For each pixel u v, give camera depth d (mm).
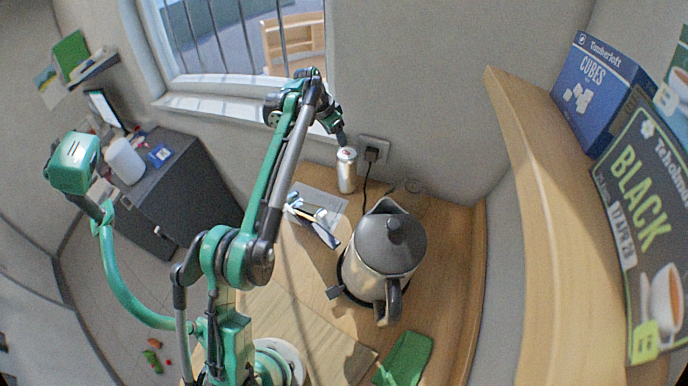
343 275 433
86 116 1217
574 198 75
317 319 413
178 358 856
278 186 189
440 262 501
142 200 651
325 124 408
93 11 379
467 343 332
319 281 479
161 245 1194
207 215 1075
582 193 77
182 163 831
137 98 849
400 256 298
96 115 1446
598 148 89
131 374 642
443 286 461
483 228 492
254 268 169
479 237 491
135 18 486
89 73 472
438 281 470
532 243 77
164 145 842
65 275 916
